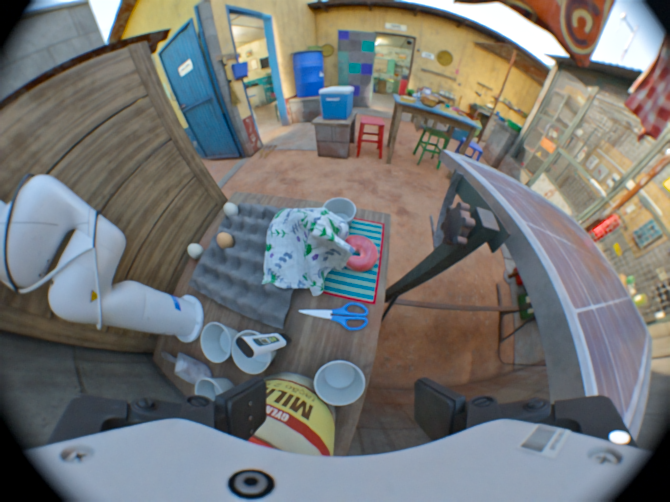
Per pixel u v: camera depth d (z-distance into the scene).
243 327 0.261
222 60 0.750
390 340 0.731
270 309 0.267
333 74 2.774
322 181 1.472
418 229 1.146
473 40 1.000
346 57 2.189
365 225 0.401
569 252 0.089
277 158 1.778
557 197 0.712
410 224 1.174
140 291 0.130
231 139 1.548
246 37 1.808
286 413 0.095
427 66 2.031
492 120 2.121
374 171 1.566
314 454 0.052
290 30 1.226
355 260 0.321
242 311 0.260
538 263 0.083
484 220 0.150
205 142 1.649
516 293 0.759
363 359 0.234
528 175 1.160
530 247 0.097
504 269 0.901
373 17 1.325
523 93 1.269
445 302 0.825
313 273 0.240
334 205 0.392
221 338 0.235
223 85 0.968
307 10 1.136
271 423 0.072
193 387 0.156
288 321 0.275
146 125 0.137
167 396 0.099
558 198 0.698
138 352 0.136
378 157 1.740
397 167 1.624
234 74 0.971
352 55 2.134
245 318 0.272
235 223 0.384
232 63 0.876
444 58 1.697
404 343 0.714
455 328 0.722
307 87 2.007
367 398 0.444
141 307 0.119
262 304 0.269
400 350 0.693
